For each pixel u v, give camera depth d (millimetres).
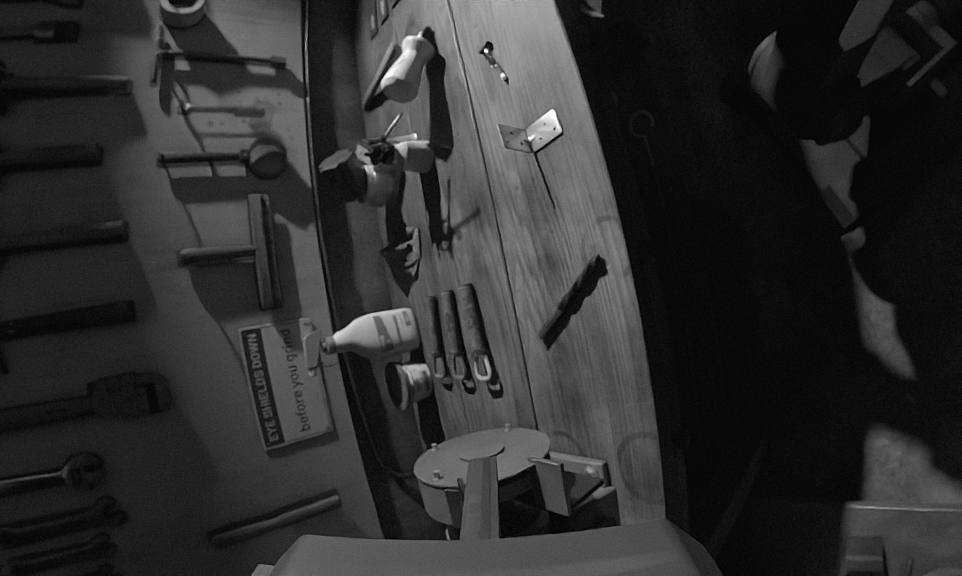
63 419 448
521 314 595
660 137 1017
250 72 753
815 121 432
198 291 651
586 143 458
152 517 519
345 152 765
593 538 75
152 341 581
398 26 769
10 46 381
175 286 622
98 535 444
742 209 1029
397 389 837
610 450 493
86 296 506
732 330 1106
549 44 471
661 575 62
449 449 496
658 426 439
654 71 1159
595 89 466
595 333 492
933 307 630
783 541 844
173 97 634
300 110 831
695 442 1053
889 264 716
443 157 698
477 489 118
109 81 519
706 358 1007
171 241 624
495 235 617
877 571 563
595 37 531
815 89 391
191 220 654
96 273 522
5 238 388
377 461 861
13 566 318
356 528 778
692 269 1011
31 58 417
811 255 886
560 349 543
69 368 470
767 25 834
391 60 717
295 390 749
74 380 473
